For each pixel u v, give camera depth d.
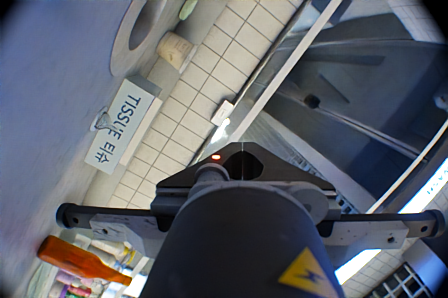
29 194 0.249
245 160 0.157
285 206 0.065
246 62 0.664
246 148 0.159
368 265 1.130
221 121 0.697
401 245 0.082
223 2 0.580
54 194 0.364
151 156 0.762
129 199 0.825
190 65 0.654
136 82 0.430
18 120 0.152
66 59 0.172
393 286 1.270
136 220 0.094
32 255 0.409
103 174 0.759
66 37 0.153
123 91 0.413
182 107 0.703
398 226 0.081
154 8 0.358
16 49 0.109
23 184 0.218
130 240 0.092
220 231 0.051
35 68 0.139
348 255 0.077
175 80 0.655
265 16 0.615
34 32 0.116
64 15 0.134
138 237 0.085
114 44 0.252
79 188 0.583
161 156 0.765
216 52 0.646
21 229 0.276
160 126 0.722
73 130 0.291
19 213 0.243
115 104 0.421
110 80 0.326
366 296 1.255
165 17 0.412
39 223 0.356
